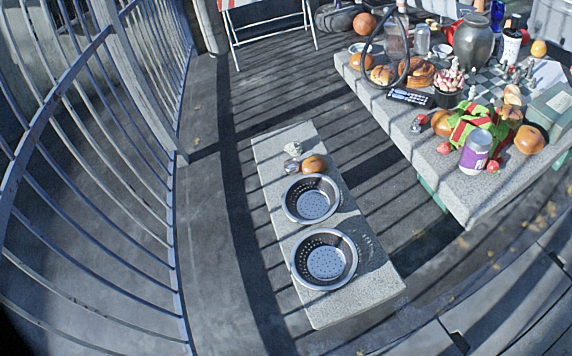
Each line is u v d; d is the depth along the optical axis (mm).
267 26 3256
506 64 1009
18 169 218
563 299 810
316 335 807
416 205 1329
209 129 1797
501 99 862
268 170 1009
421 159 690
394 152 1624
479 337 763
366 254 746
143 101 1173
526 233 1129
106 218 553
